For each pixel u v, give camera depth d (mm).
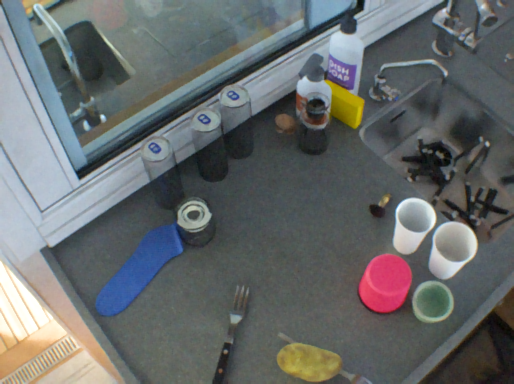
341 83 1175
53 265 1021
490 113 1217
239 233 1063
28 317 1946
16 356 1862
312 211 1082
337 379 904
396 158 1366
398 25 1329
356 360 920
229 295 996
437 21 1242
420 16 1385
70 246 1059
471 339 1839
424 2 1347
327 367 873
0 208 897
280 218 1077
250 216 1082
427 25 1365
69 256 1048
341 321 960
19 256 1010
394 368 908
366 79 1264
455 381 1754
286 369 884
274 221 1074
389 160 1364
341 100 1147
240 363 927
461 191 1307
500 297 949
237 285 1006
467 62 1290
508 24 1372
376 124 1229
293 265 1023
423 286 951
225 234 1063
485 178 1324
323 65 1236
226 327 963
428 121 1391
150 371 922
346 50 1095
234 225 1073
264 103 1189
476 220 1248
